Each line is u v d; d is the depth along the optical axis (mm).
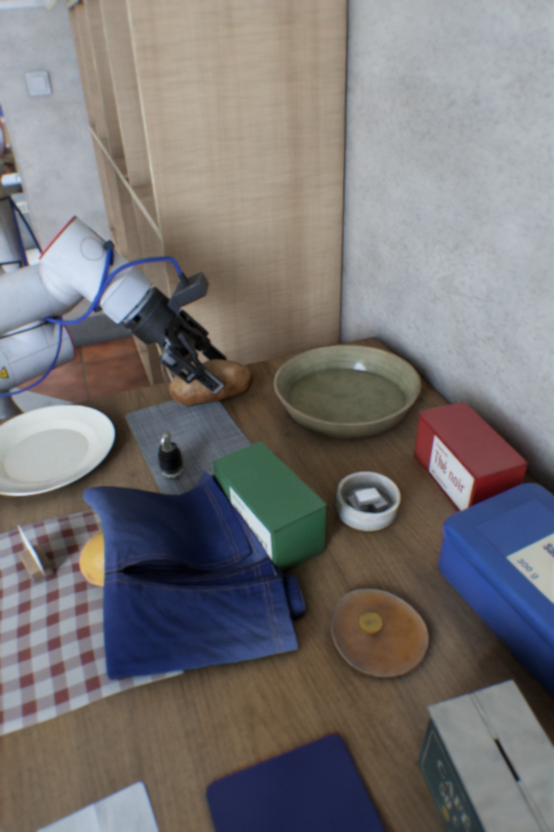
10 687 522
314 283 1134
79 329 2603
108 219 2323
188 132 899
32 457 799
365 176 967
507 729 392
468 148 707
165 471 744
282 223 1041
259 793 441
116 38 1093
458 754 380
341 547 653
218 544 648
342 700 505
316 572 625
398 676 522
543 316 657
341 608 575
